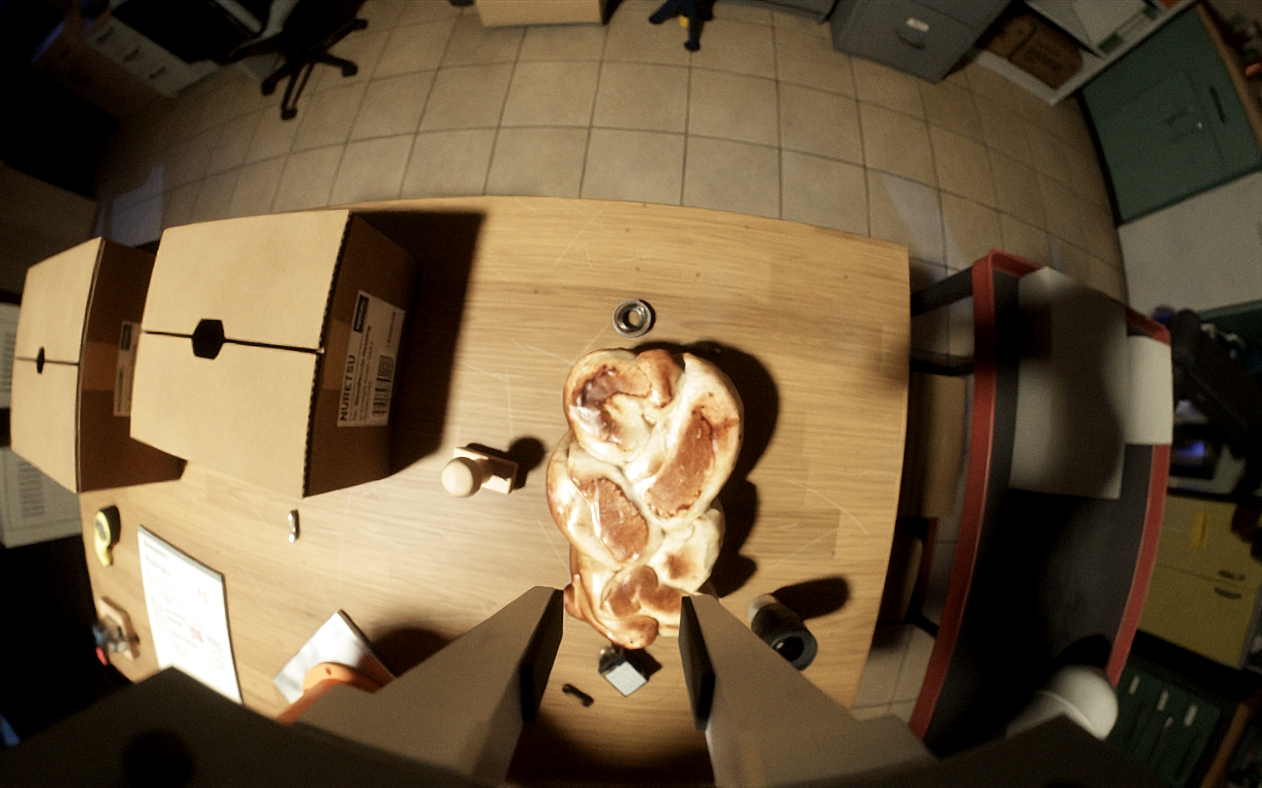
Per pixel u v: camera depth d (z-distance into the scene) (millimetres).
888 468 352
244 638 355
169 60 903
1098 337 320
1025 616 367
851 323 354
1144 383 314
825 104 1179
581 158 1182
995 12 719
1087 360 319
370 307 290
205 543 356
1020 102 1174
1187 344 558
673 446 286
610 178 1181
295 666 345
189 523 357
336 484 277
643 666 352
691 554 284
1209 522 713
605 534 286
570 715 352
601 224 356
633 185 1180
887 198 1175
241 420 242
